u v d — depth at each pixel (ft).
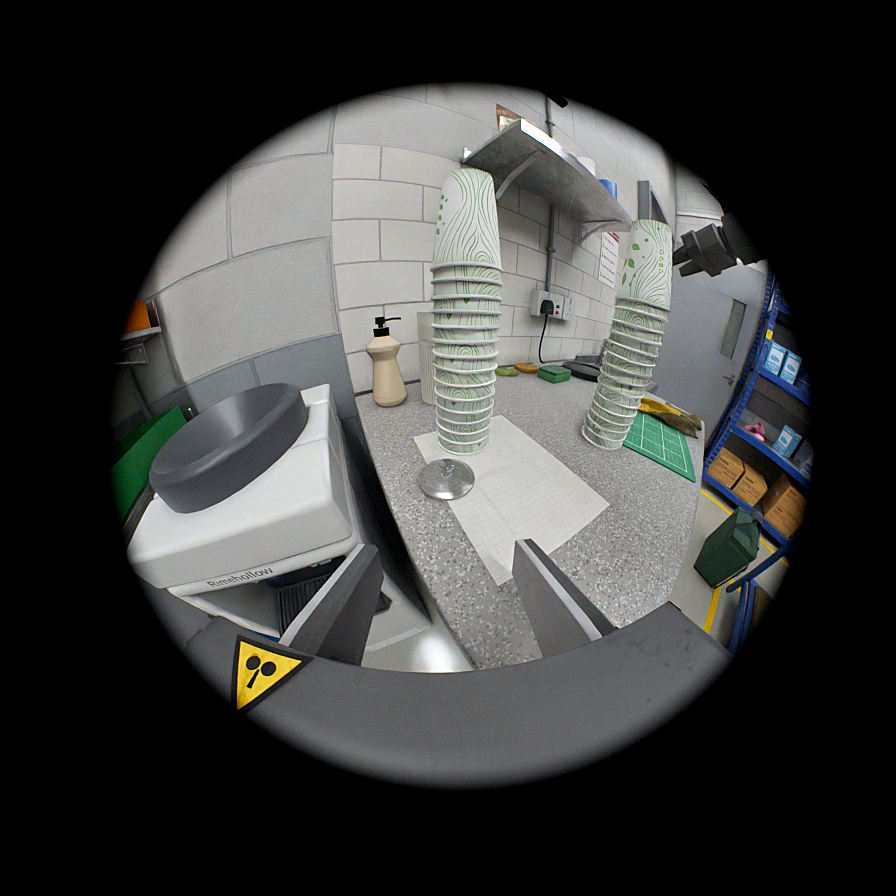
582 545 0.552
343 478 0.833
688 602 1.776
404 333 1.492
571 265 1.890
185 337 0.573
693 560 2.389
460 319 0.608
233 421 0.738
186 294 0.453
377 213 0.885
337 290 1.073
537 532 0.606
